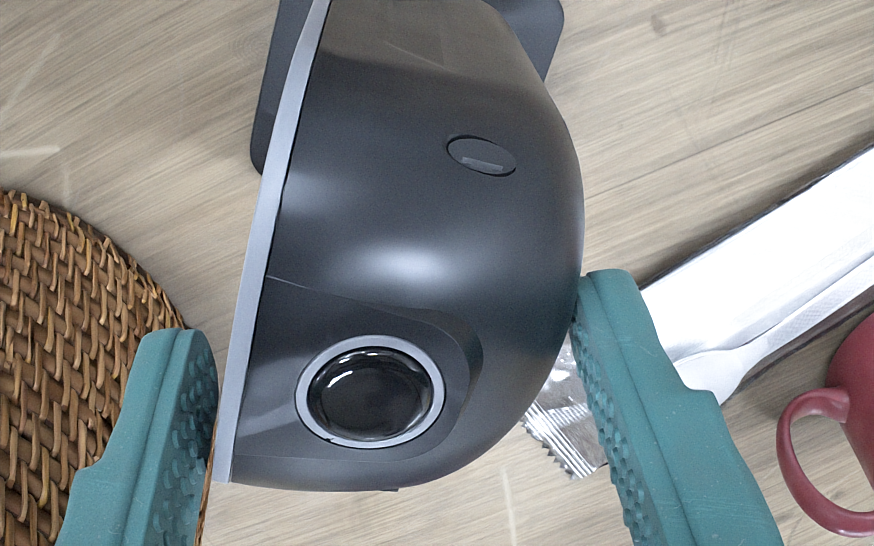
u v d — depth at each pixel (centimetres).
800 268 29.6
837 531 27.3
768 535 8.7
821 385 34.1
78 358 21.2
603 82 25.6
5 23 22.4
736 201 28.4
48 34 22.8
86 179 25.6
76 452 19.2
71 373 20.7
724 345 31.4
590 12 24.3
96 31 23.0
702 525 9.0
